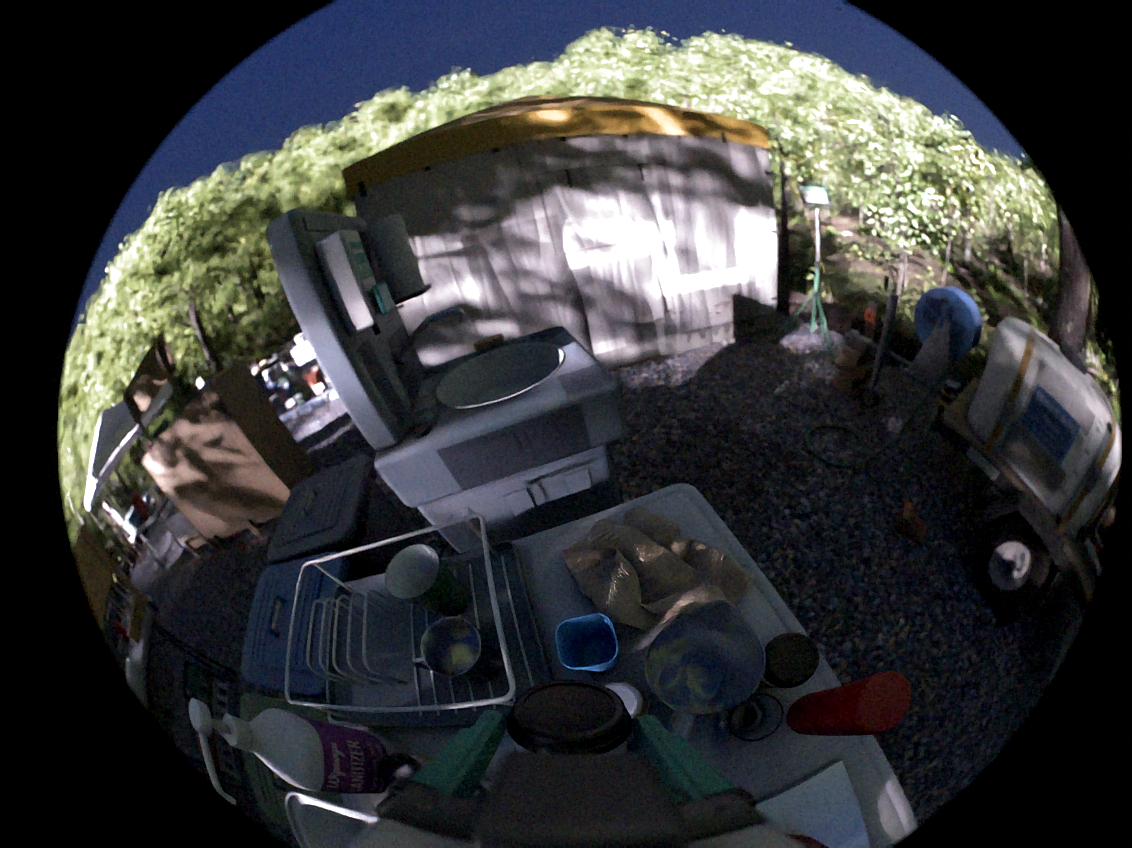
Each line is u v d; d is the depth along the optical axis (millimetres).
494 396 933
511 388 952
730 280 2264
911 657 550
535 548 518
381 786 148
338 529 794
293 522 836
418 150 1133
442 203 1412
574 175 1519
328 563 687
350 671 334
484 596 451
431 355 1969
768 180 1765
